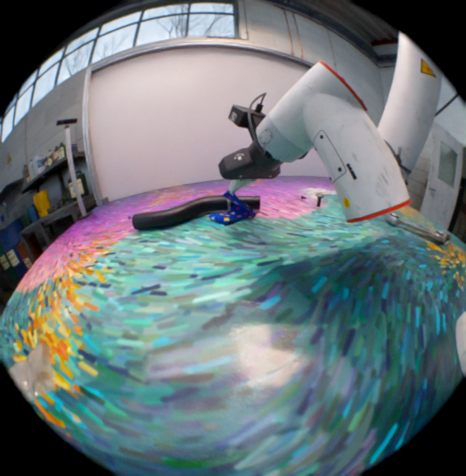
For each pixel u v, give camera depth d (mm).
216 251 272
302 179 927
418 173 1363
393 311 126
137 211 505
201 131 748
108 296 175
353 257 234
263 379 100
